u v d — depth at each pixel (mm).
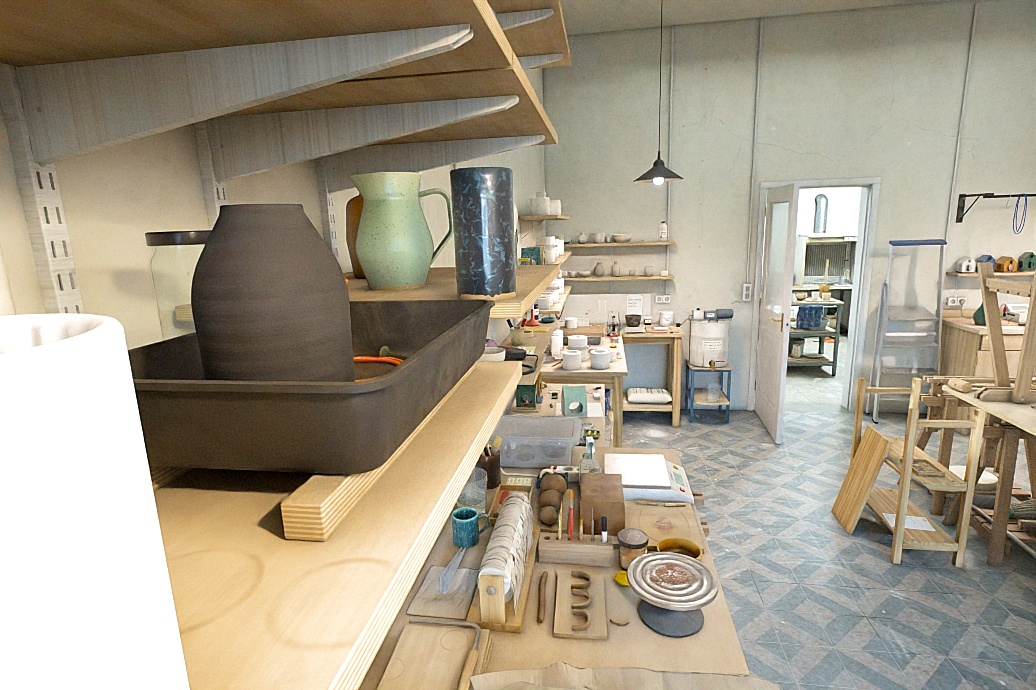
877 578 2824
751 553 3072
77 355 105
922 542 2891
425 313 566
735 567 2954
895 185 4745
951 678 2206
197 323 306
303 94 631
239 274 291
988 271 2952
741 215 4991
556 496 1897
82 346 105
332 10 394
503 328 3032
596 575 1561
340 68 452
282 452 291
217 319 295
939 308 4691
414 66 537
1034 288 2601
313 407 277
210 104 476
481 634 1318
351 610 220
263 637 207
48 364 98
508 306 612
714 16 4570
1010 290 2774
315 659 195
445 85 614
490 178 608
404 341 572
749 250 5021
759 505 3579
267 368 300
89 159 587
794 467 4099
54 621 101
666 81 4856
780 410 4459
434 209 1790
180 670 136
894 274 4894
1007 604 2606
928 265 4835
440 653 1264
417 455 367
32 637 96
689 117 4888
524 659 1284
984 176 4626
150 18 397
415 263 771
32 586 96
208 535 278
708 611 1420
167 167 692
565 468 2194
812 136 4766
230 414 287
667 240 5117
